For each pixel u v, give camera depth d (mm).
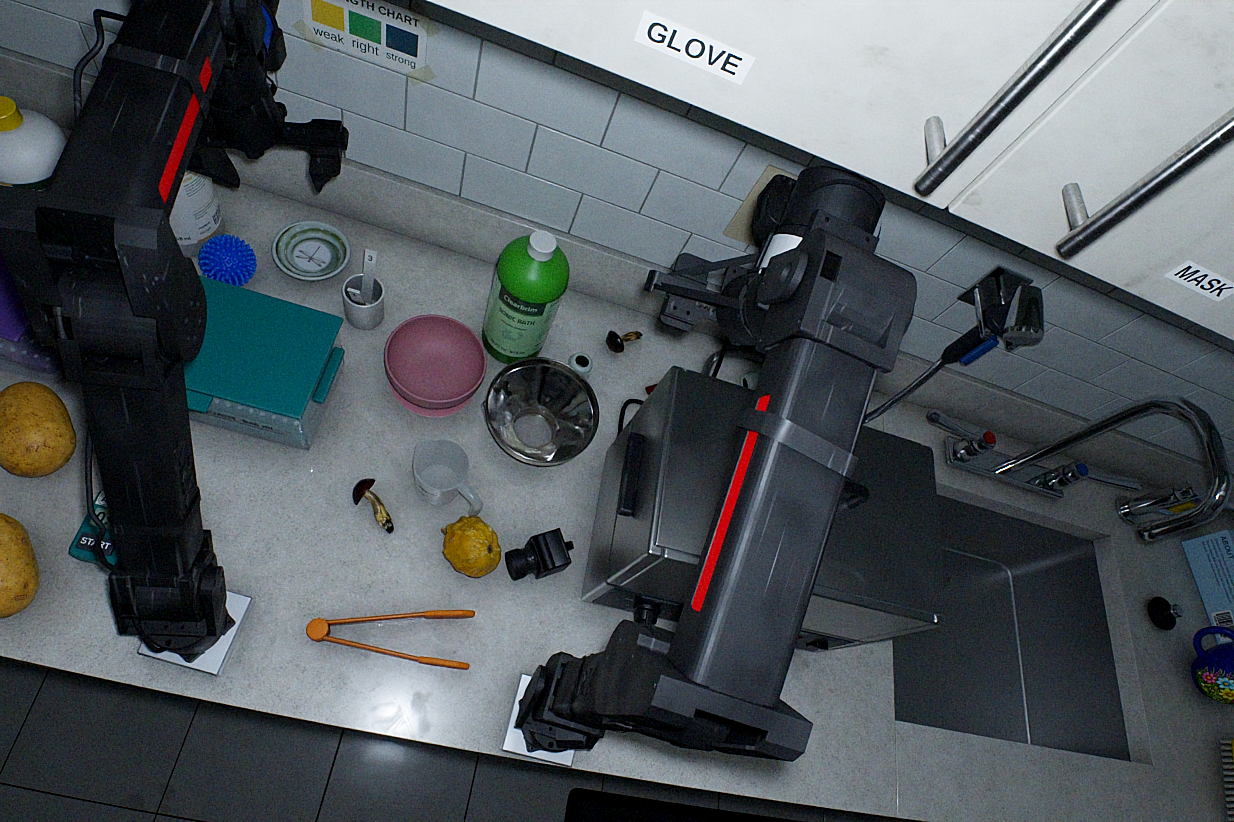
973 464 1072
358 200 880
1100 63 291
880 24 291
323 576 713
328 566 719
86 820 1209
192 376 654
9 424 614
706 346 1017
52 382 705
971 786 848
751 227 826
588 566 784
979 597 1278
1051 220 370
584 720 522
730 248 872
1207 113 298
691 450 628
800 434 336
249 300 706
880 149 348
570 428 839
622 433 805
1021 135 332
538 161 792
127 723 1294
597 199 833
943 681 1173
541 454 810
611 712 360
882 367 349
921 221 781
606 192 819
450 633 730
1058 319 889
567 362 895
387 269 898
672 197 811
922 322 940
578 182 812
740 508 337
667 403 650
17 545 590
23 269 362
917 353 1004
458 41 669
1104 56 289
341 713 665
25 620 610
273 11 558
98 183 366
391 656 702
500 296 779
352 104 756
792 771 784
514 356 872
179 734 1316
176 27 424
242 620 657
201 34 431
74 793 1220
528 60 677
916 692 1147
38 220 367
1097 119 312
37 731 1240
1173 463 1143
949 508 1146
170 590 535
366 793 1377
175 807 1263
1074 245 333
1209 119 301
